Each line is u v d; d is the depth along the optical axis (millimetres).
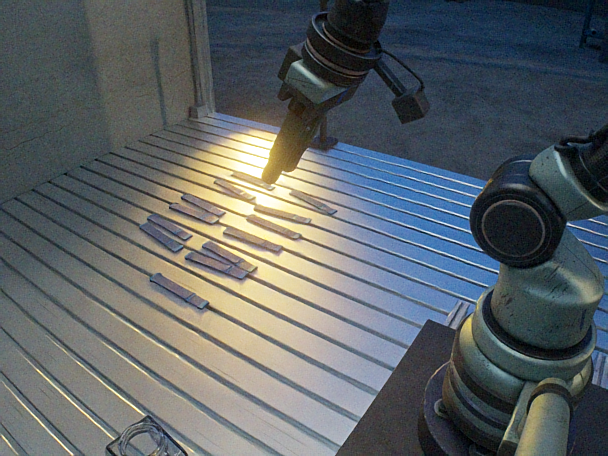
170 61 1353
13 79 982
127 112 1285
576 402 400
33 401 595
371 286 799
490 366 415
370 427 543
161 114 1391
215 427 574
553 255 362
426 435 499
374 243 903
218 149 1275
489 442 438
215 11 8526
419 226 950
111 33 1158
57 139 1129
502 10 8866
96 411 588
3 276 822
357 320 732
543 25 7572
